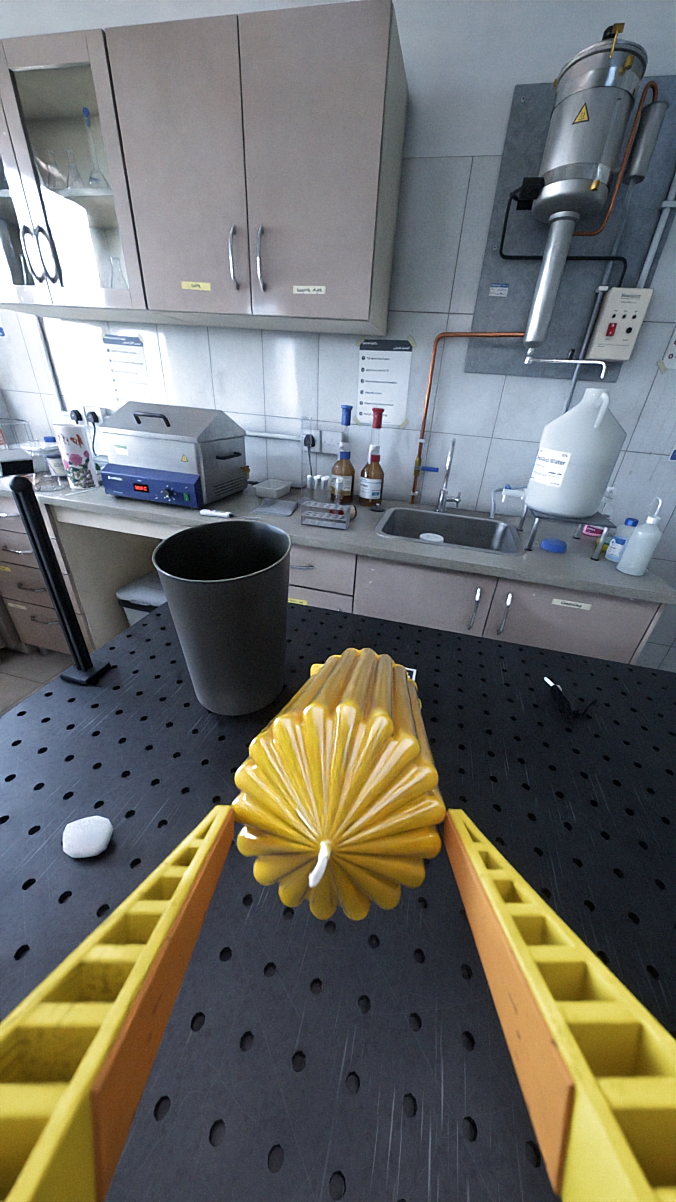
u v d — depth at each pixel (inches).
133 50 40.43
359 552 46.93
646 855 20.32
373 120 38.53
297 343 60.60
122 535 72.33
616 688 32.54
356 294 45.51
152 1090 12.46
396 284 54.14
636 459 56.81
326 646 34.81
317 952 15.82
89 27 49.59
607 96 36.47
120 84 41.94
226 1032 13.69
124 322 65.53
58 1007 2.14
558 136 39.16
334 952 15.86
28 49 42.46
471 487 64.23
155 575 74.82
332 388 62.39
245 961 15.41
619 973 15.94
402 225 51.09
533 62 42.22
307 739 4.05
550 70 42.19
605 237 46.87
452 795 22.58
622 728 28.43
